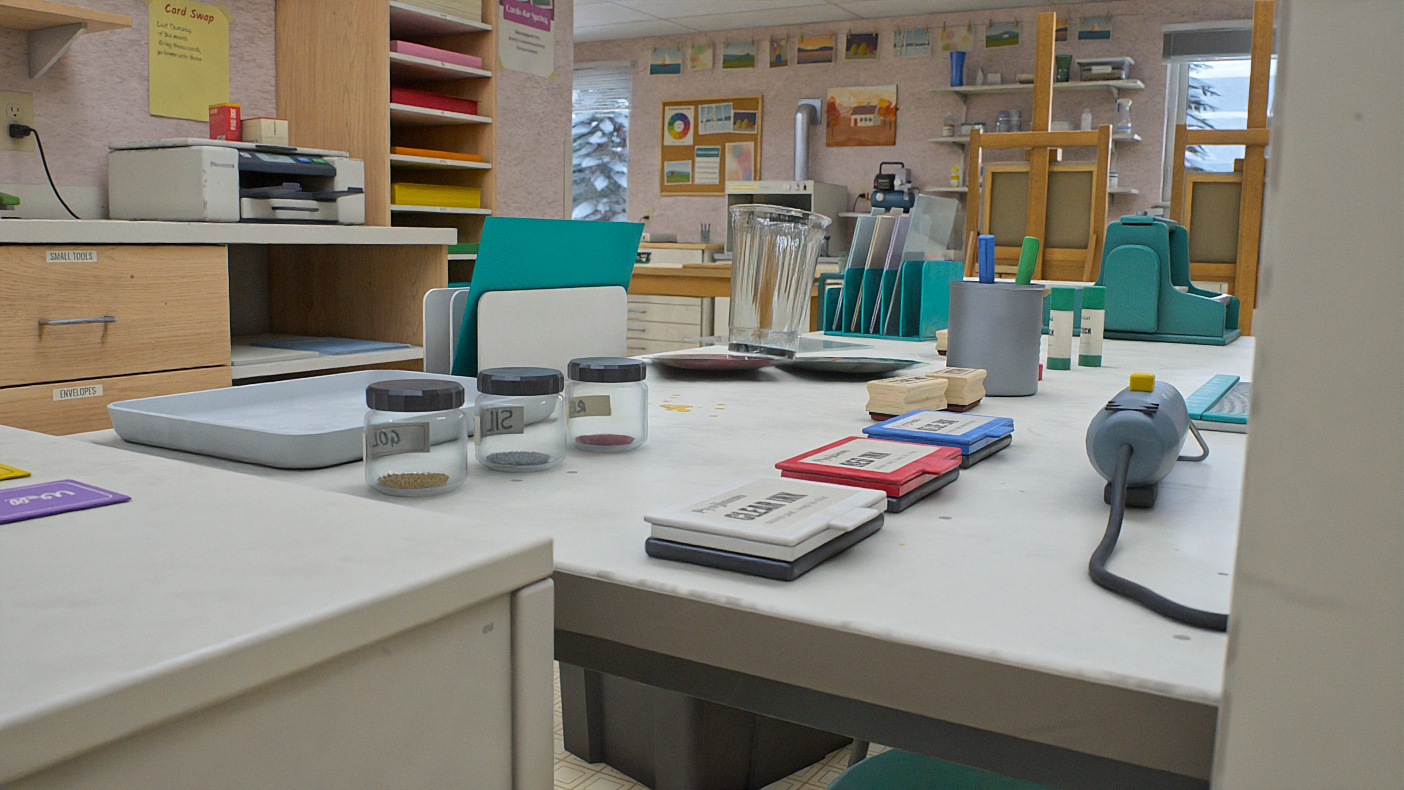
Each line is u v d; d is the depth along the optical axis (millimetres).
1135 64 6365
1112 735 332
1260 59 4120
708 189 7865
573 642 524
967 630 368
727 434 733
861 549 464
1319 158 227
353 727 330
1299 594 237
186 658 276
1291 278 232
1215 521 523
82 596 317
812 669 382
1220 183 4277
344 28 2679
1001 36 6717
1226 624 368
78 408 1804
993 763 425
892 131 7132
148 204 2327
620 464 628
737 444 698
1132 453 526
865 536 479
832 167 7388
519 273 881
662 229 8108
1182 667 337
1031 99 6687
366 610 326
